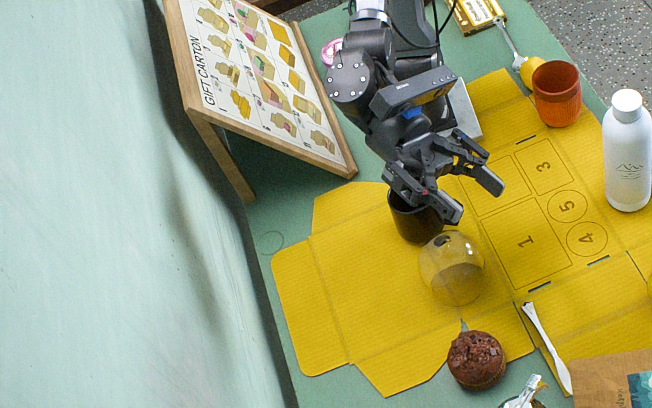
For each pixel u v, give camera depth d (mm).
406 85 931
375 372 1167
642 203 1167
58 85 781
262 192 1441
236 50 1412
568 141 1298
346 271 1285
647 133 1050
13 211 570
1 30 681
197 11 1415
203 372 871
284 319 1272
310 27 1668
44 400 501
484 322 1160
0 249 527
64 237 647
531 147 1314
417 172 957
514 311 1155
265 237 1380
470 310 1178
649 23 2402
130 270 776
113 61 1032
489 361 1069
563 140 1302
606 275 1141
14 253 545
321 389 1181
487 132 1361
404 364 1160
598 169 1249
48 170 669
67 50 854
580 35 2458
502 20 1481
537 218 1233
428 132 992
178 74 1236
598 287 1134
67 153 732
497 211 1263
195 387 821
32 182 625
